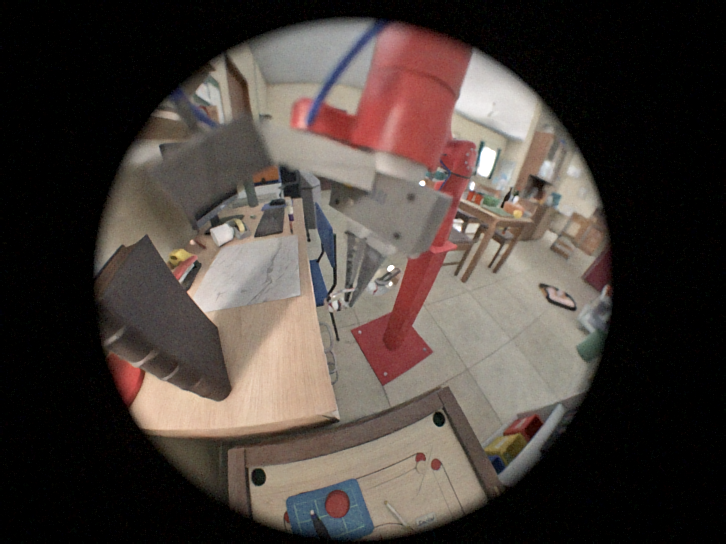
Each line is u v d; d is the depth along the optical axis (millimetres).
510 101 1895
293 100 2739
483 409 707
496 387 792
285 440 343
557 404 409
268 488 227
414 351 1011
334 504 202
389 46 54
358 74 2233
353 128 91
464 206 1370
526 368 852
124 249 119
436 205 93
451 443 310
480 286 1536
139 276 113
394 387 850
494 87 1672
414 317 821
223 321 309
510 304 1340
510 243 1461
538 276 1741
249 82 1370
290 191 1603
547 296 1378
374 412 748
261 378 233
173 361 122
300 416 198
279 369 249
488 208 1160
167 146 293
